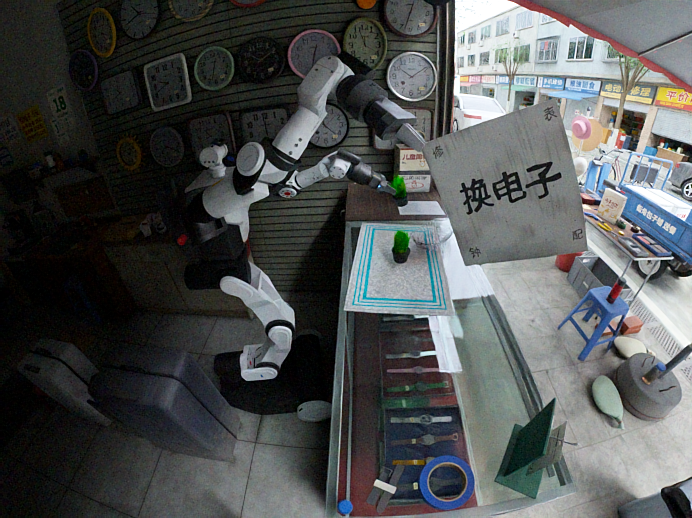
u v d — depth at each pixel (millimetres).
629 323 1622
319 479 1158
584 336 1545
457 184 502
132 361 908
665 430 978
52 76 1240
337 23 1214
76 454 1055
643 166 2256
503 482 401
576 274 2156
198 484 1077
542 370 1565
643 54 1146
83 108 1431
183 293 2002
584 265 2042
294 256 2180
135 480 1023
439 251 1093
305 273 2265
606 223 1781
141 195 1850
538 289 2237
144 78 1328
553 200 401
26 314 2067
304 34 1217
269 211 1943
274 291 1255
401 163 1511
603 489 857
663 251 1392
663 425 1006
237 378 1423
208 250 913
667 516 519
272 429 1394
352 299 891
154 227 1707
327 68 485
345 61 513
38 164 1600
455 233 560
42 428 1127
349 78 488
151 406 767
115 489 954
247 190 589
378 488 431
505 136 400
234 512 981
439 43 1267
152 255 1747
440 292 896
